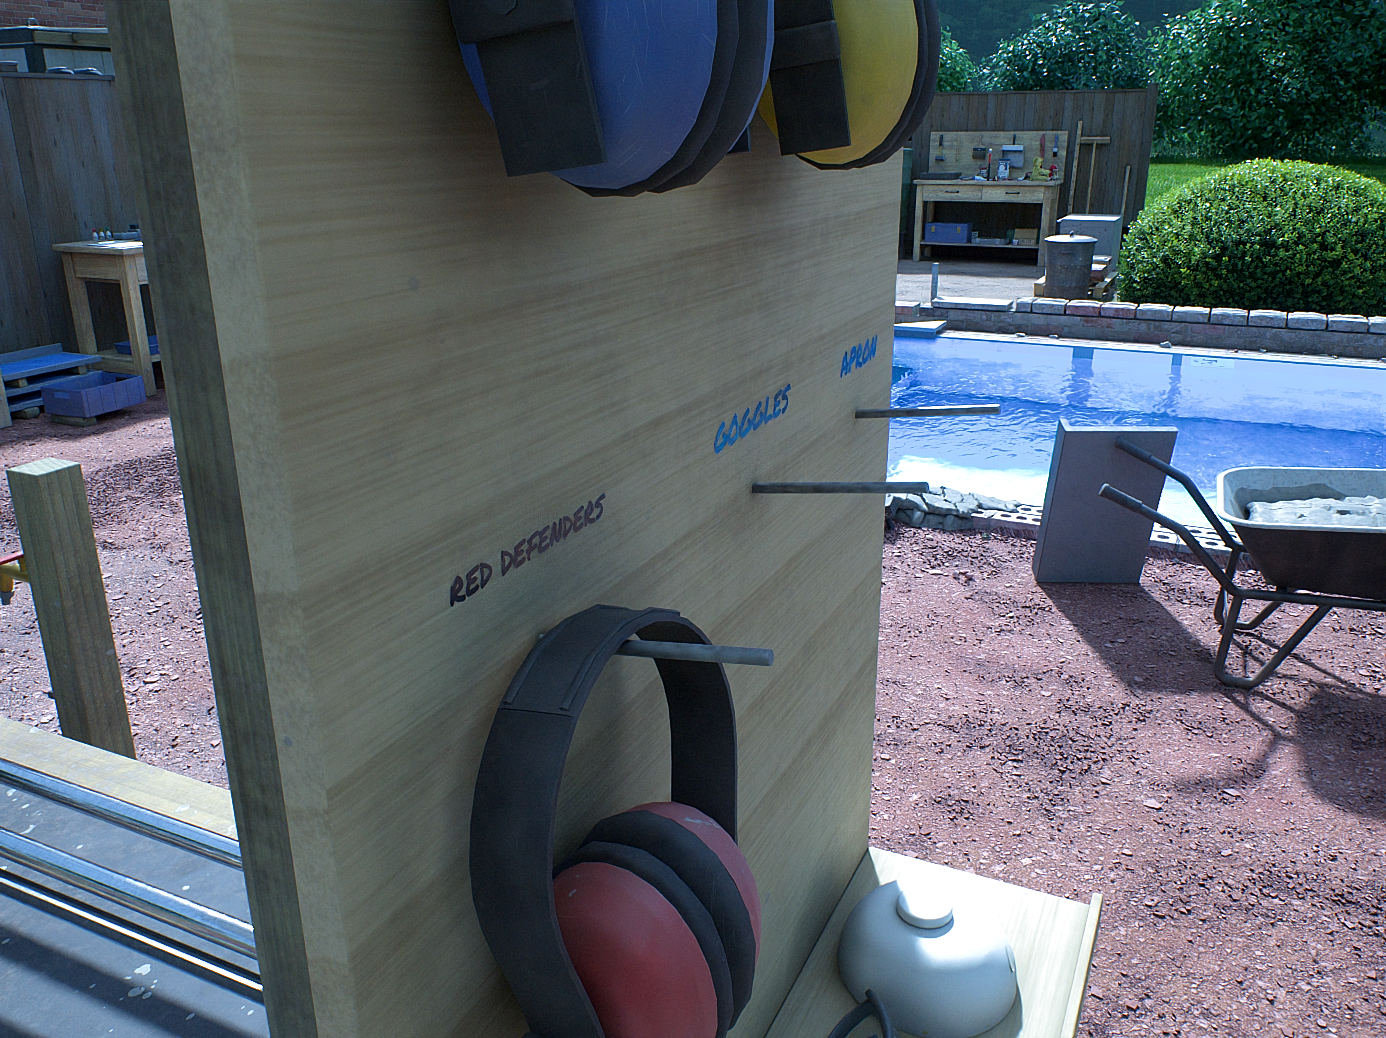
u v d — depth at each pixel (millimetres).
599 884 398
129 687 3217
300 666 306
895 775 2749
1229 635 3122
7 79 6322
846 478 725
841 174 638
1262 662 3307
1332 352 7389
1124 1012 2017
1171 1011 2018
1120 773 2744
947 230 12574
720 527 548
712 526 539
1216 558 4033
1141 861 2425
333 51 283
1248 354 7337
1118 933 2212
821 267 629
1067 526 3749
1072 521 3738
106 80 6863
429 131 319
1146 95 11875
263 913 378
